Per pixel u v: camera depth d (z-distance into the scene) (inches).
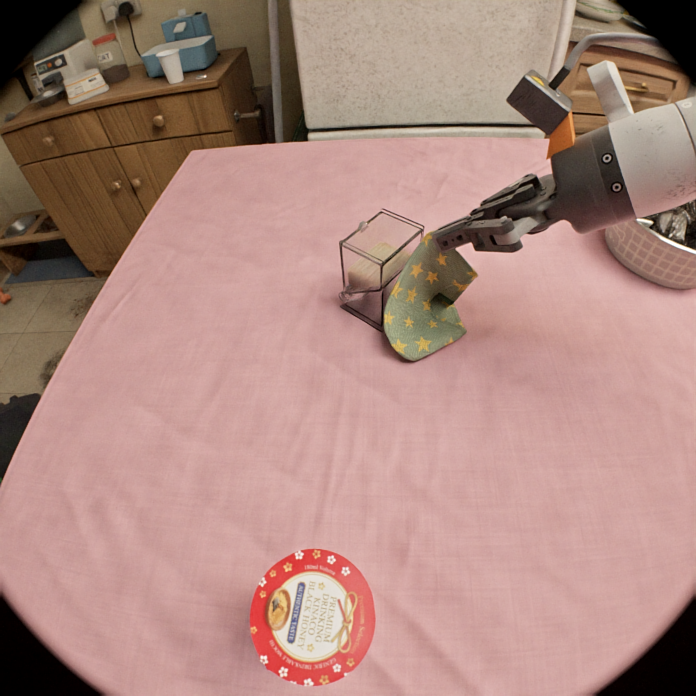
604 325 17.13
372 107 33.11
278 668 6.98
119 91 41.29
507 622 10.48
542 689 9.17
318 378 16.37
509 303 18.34
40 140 43.89
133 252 22.97
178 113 42.46
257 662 10.25
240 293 19.96
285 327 18.30
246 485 13.70
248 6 45.10
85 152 45.97
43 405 16.33
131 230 56.36
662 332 16.65
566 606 10.55
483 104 32.40
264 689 9.77
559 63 27.11
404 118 33.82
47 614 10.88
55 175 48.26
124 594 11.48
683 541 11.14
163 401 16.14
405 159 27.75
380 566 11.80
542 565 11.38
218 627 10.87
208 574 11.87
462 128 34.52
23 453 14.84
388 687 9.69
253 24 46.97
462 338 17.21
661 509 11.95
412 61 29.85
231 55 46.01
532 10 25.86
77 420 15.76
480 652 10.06
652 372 15.38
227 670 10.11
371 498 13.16
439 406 15.19
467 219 13.33
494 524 12.32
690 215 16.90
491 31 27.54
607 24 29.81
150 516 13.12
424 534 12.31
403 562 11.83
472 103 32.40
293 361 17.02
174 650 10.44
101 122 43.04
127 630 10.77
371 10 26.84
